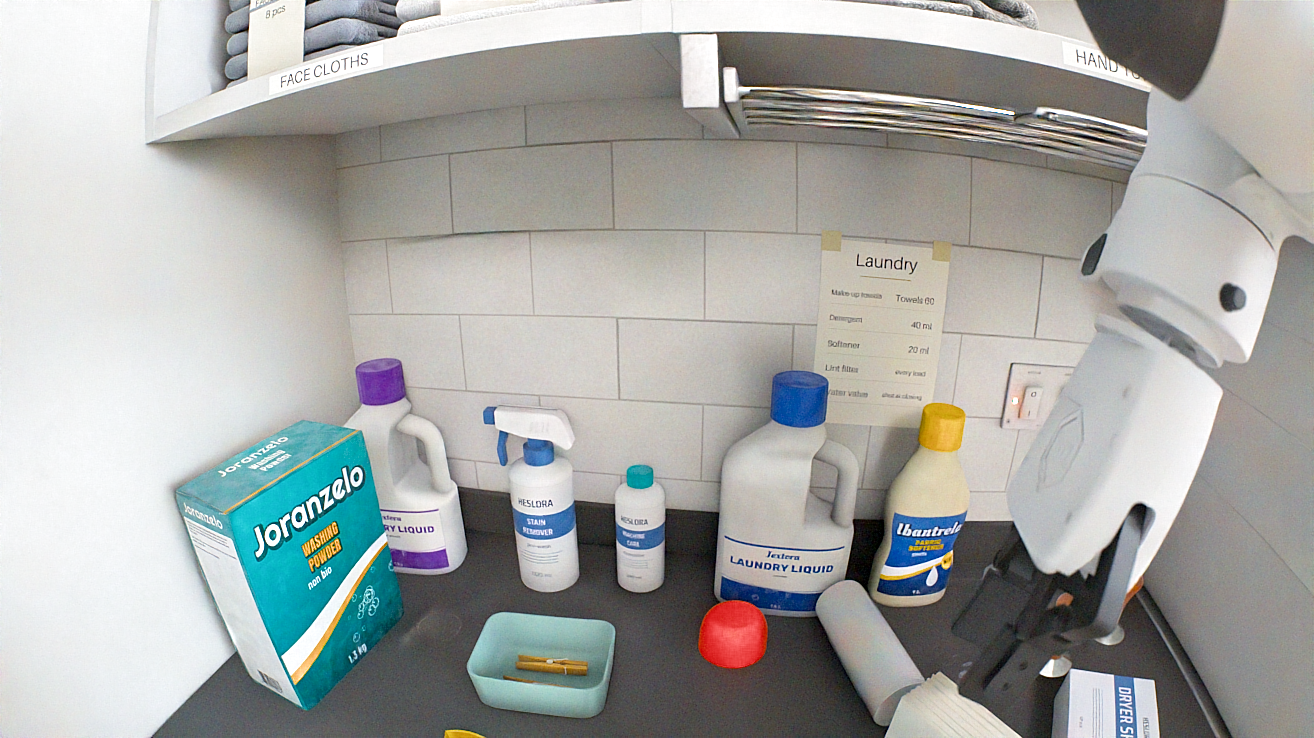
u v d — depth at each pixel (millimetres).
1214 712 330
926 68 351
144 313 458
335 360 776
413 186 720
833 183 612
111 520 415
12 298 304
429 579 727
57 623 332
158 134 418
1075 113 254
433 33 344
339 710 503
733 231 654
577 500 800
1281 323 317
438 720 507
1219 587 382
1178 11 82
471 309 754
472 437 813
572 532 703
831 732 475
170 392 497
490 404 790
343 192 745
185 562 507
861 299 642
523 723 510
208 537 444
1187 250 152
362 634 581
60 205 342
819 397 578
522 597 698
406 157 710
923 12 276
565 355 745
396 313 781
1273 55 66
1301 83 63
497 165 689
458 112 667
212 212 534
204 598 528
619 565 709
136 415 453
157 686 438
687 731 496
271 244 634
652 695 544
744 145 621
